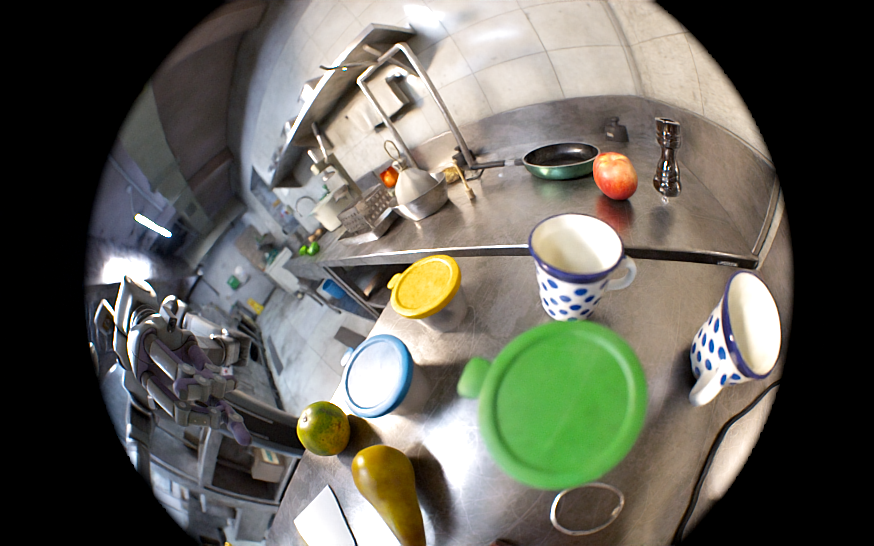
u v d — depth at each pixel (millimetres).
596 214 255
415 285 248
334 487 154
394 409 156
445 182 505
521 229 318
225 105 702
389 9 262
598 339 86
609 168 208
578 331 95
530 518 76
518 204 373
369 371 190
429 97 637
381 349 204
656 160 241
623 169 189
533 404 85
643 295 149
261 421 551
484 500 106
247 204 2777
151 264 586
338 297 1909
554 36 235
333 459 187
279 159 934
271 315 3893
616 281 148
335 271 918
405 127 806
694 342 73
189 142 591
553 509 74
